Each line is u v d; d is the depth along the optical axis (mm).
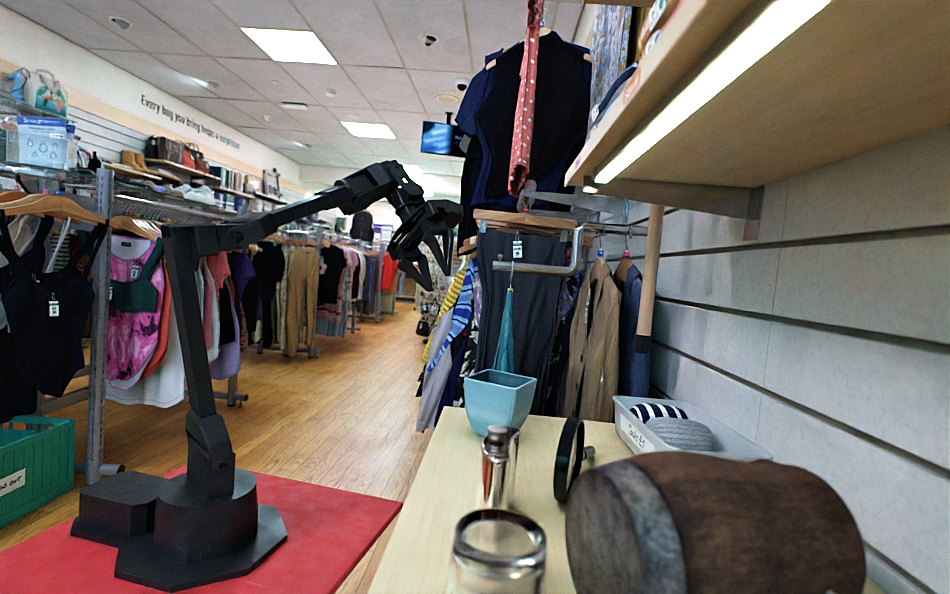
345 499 838
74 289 1806
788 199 637
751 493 322
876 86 347
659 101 410
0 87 3736
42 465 1809
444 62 4068
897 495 431
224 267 2482
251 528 683
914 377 424
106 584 583
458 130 5311
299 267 4426
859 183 511
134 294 2061
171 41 4114
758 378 670
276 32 3774
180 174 5877
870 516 458
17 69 3839
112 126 4815
